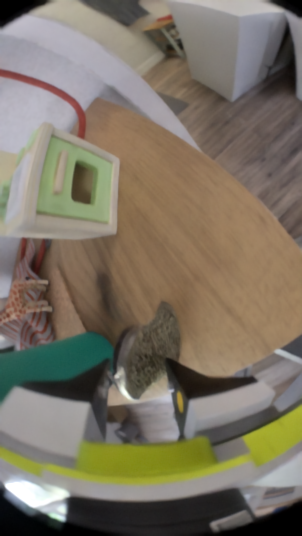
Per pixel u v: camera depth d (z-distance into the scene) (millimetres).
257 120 705
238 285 113
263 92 635
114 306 172
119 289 168
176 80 941
